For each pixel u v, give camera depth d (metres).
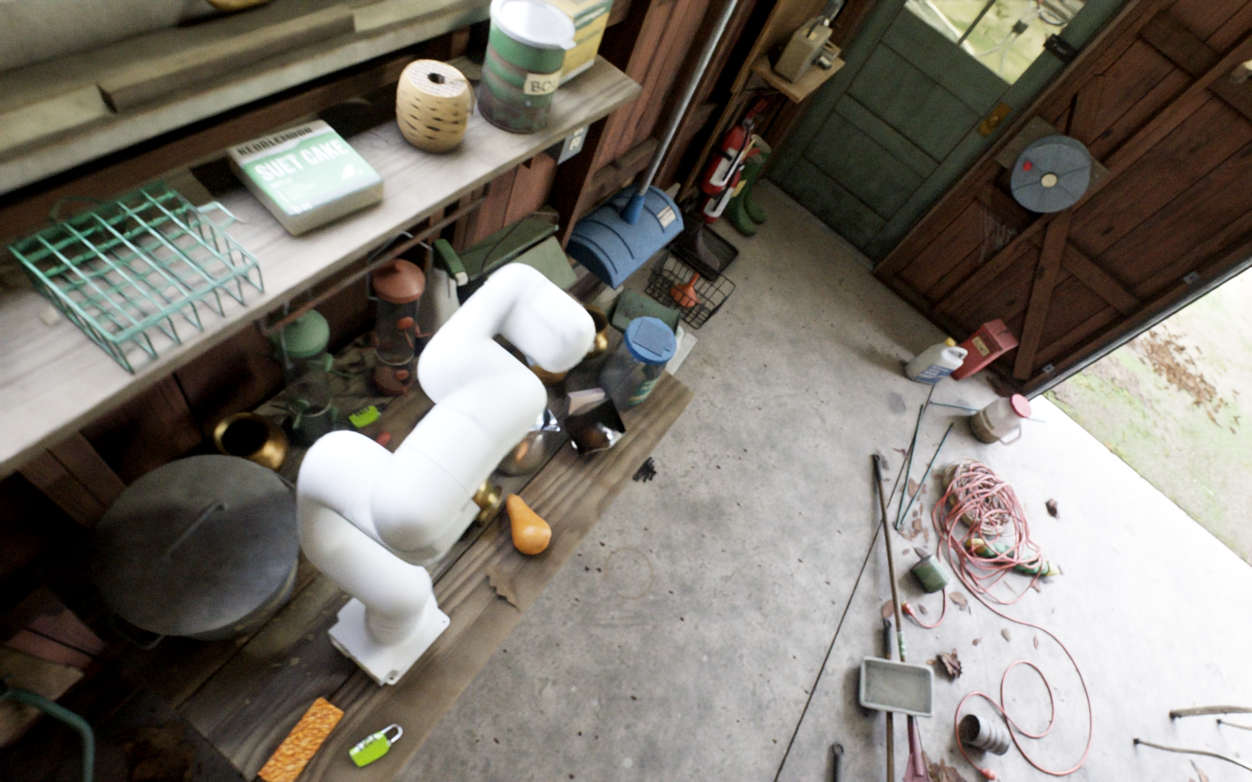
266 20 0.619
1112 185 2.591
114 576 0.717
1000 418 2.873
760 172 3.377
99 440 0.912
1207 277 2.521
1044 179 2.491
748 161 2.815
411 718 0.908
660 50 1.718
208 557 0.755
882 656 2.190
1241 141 2.264
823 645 2.132
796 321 2.960
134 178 0.642
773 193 3.456
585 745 1.711
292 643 0.903
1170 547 3.131
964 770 2.070
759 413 2.576
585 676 1.808
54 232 0.543
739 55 2.378
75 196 0.599
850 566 2.343
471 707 1.661
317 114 0.731
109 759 1.336
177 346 0.532
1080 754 2.270
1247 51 2.048
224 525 0.780
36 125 0.465
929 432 2.897
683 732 1.821
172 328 0.513
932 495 2.692
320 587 0.955
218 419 1.144
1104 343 2.868
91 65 0.513
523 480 1.171
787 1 2.018
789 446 2.542
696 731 1.836
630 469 1.265
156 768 1.354
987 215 2.954
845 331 3.055
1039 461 3.091
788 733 1.929
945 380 3.147
